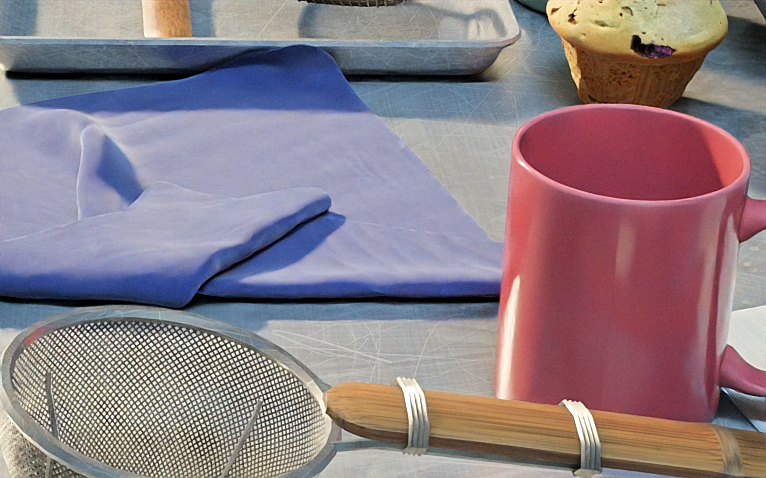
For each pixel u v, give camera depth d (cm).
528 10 106.2
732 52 102.3
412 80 96.8
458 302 77.3
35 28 100.0
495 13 100.0
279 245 80.0
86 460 54.9
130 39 92.9
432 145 90.2
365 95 94.8
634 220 63.9
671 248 64.5
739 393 71.9
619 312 65.4
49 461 55.6
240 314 75.6
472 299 77.6
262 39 93.8
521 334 68.0
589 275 65.1
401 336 74.7
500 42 95.1
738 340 75.3
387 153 88.6
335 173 86.5
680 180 71.0
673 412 67.7
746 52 102.4
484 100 95.0
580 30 90.8
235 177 85.6
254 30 101.3
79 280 74.8
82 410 63.5
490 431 60.3
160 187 83.0
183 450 67.1
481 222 83.5
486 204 85.1
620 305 65.3
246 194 84.2
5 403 56.7
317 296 76.2
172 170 86.0
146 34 98.1
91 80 94.7
